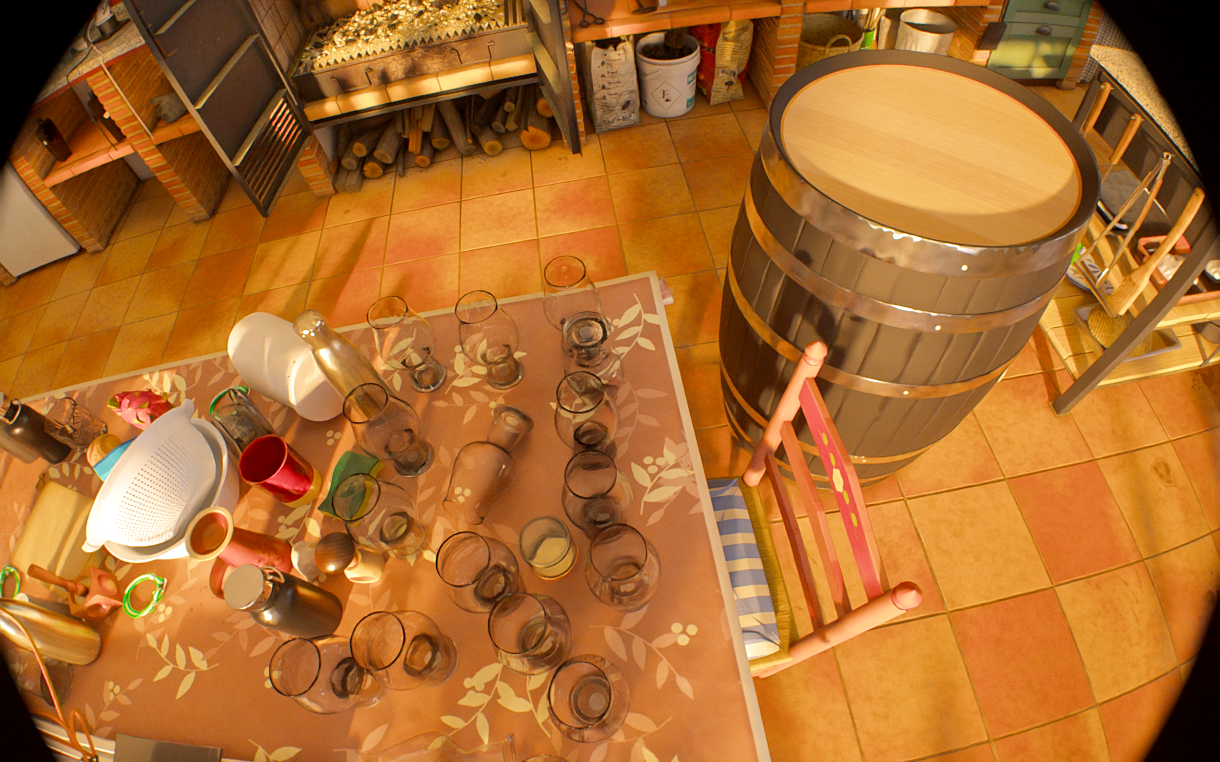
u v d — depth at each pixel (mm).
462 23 2085
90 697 757
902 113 982
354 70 2115
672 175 2351
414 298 2143
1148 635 1266
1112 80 1144
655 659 726
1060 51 2291
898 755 1235
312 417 916
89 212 2512
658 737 679
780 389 1205
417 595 802
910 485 1569
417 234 2332
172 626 809
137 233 2637
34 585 865
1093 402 1627
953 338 910
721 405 1766
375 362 1028
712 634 730
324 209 2503
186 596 833
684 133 2495
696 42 2398
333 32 2188
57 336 2324
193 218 2566
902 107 991
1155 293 1282
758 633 972
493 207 2366
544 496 860
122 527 699
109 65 1850
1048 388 1670
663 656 727
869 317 926
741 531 1068
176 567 860
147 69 2151
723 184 2291
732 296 1231
